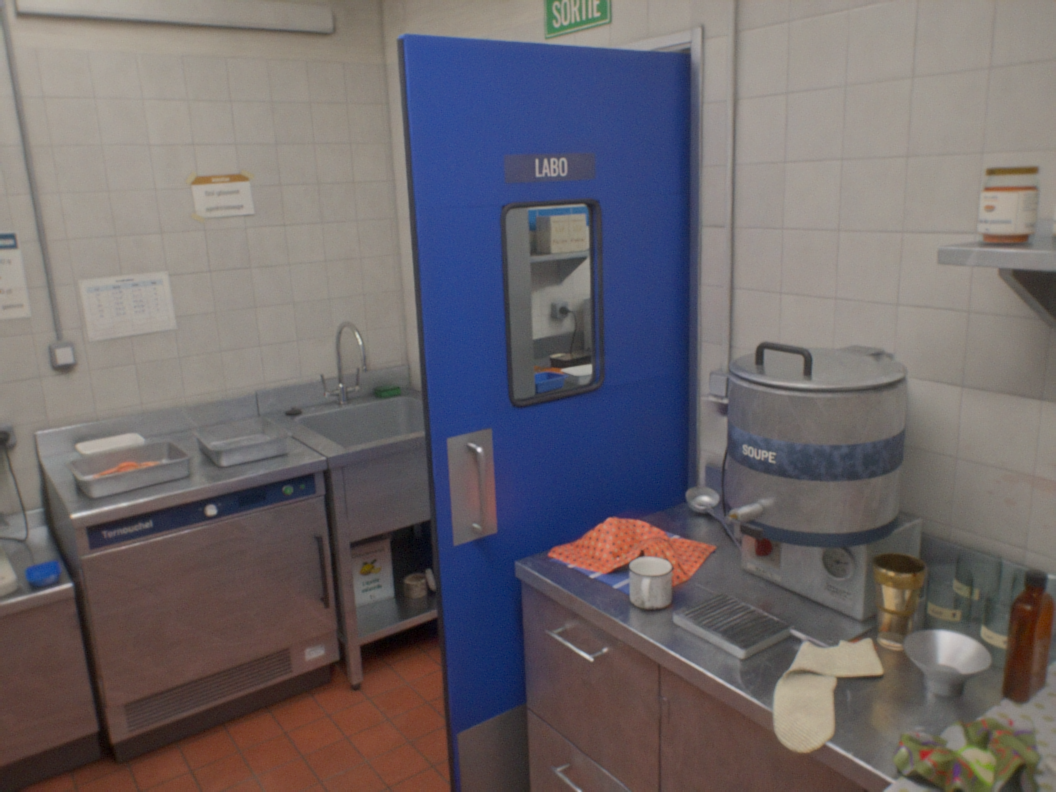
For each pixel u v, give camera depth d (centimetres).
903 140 171.5
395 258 356.3
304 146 325.9
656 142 212.0
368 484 290.4
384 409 349.9
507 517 205.1
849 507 155.2
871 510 156.6
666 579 171.8
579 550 200.4
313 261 335.8
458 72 177.0
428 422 188.3
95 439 298.6
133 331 301.5
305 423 330.9
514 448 202.7
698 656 155.5
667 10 215.8
